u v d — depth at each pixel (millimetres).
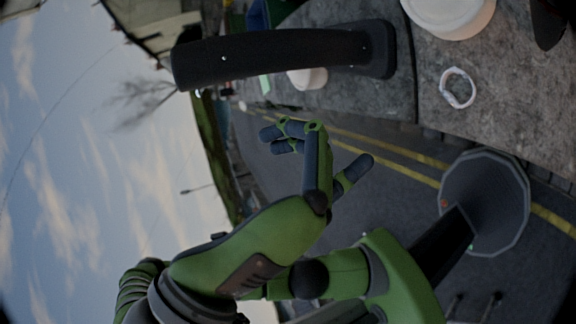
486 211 621
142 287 189
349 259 449
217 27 5517
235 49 276
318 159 131
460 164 767
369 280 416
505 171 501
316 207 112
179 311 79
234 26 1820
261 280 105
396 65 357
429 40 260
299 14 638
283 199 116
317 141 141
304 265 453
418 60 304
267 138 187
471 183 710
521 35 82
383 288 404
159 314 75
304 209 109
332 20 494
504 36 115
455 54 222
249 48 283
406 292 344
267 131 185
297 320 545
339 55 347
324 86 659
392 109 417
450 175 842
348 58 360
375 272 409
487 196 615
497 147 196
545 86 72
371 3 343
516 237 415
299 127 162
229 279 96
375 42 354
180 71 257
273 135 185
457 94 249
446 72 239
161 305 78
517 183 434
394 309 386
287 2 1103
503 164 510
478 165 657
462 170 760
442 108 290
